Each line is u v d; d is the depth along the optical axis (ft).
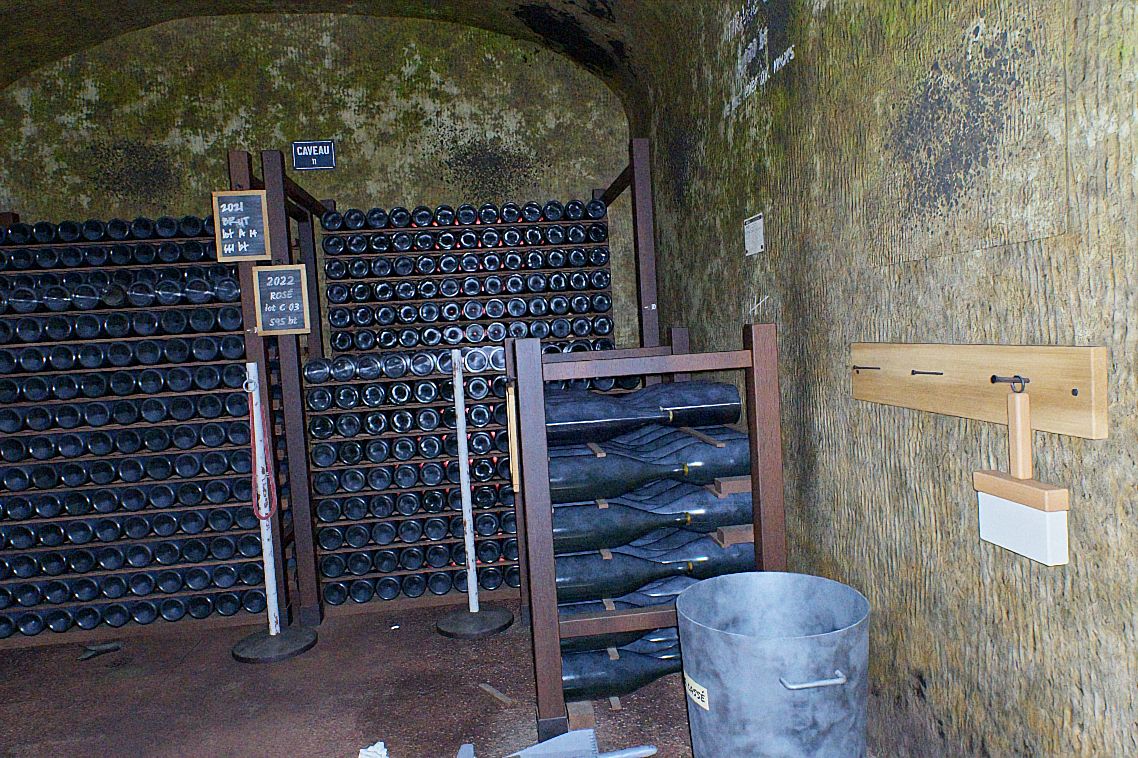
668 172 10.406
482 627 8.291
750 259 7.524
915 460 4.865
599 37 11.197
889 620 5.307
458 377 8.413
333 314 10.503
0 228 9.929
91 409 8.624
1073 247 3.443
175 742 6.406
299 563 8.833
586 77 12.607
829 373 5.991
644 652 6.751
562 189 12.668
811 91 5.950
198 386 8.718
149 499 8.721
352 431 8.971
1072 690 3.651
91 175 11.814
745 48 7.246
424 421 9.092
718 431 7.323
